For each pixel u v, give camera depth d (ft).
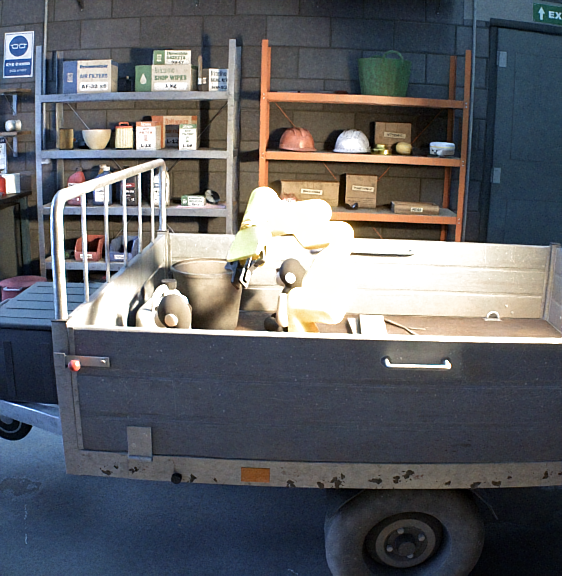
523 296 9.019
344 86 13.243
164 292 7.229
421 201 13.818
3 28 12.987
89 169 13.782
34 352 6.345
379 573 5.836
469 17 12.789
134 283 7.228
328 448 5.125
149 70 12.154
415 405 5.017
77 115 13.417
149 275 8.040
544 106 13.208
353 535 5.581
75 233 14.143
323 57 13.100
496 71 13.060
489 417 5.034
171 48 13.118
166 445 5.150
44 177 13.837
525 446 5.092
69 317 4.982
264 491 7.957
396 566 5.836
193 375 5.004
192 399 5.041
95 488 7.817
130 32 13.022
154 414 5.091
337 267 6.734
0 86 13.326
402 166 13.637
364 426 5.084
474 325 8.747
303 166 13.686
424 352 4.905
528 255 8.862
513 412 5.021
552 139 13.383
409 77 12.376
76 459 5.207
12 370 6.394
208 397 5.034
